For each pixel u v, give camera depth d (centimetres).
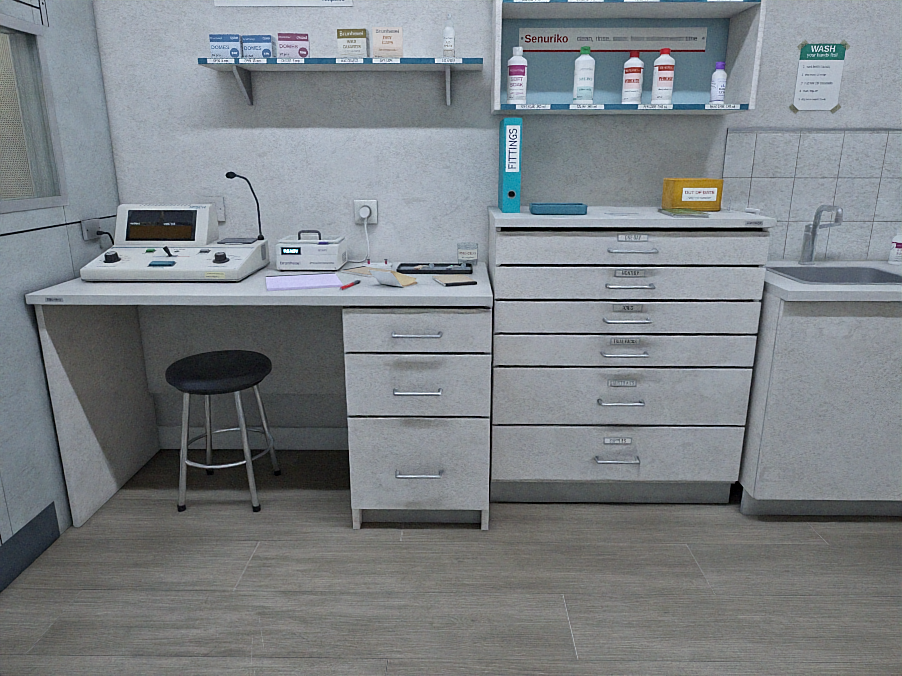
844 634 155.8
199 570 179.7
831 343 184.9
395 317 179.3
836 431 192.2
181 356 240.0
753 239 186.2
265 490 222.7
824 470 195.7
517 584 173.9
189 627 157.9
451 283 189.1
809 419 191.3
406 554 187.0
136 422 235.0
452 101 219.5
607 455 205.0
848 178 223.9
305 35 202.2
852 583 174.4
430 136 222.7
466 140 222.9
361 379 184.3
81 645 152.1
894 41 212.8
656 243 186.8
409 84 218.2
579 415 201.5
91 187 211.7
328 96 219.6
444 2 211.3
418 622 159.7
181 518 205.5
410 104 219.9
